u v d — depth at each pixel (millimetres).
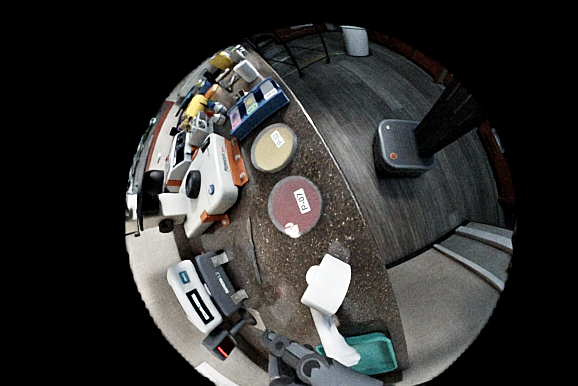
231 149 208
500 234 247
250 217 214
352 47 575
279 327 237
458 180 738
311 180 179
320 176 175
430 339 230
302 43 827
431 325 290
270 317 238
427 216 874
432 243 858
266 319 244
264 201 202
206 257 212
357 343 160
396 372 168
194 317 117
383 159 718
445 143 404
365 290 176
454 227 798
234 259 241
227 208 208
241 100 162
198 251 297
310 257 192
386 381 145
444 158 758
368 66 760
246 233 221
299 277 201
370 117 894
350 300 183
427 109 709
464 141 629
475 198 682
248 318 244
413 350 234
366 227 167
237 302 227
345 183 168
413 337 296
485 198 619
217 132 227
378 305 172
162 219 143
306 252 193
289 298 213
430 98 655
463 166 694
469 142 600
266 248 212
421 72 547
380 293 170
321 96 969
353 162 989
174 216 174
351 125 949
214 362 131
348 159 996
